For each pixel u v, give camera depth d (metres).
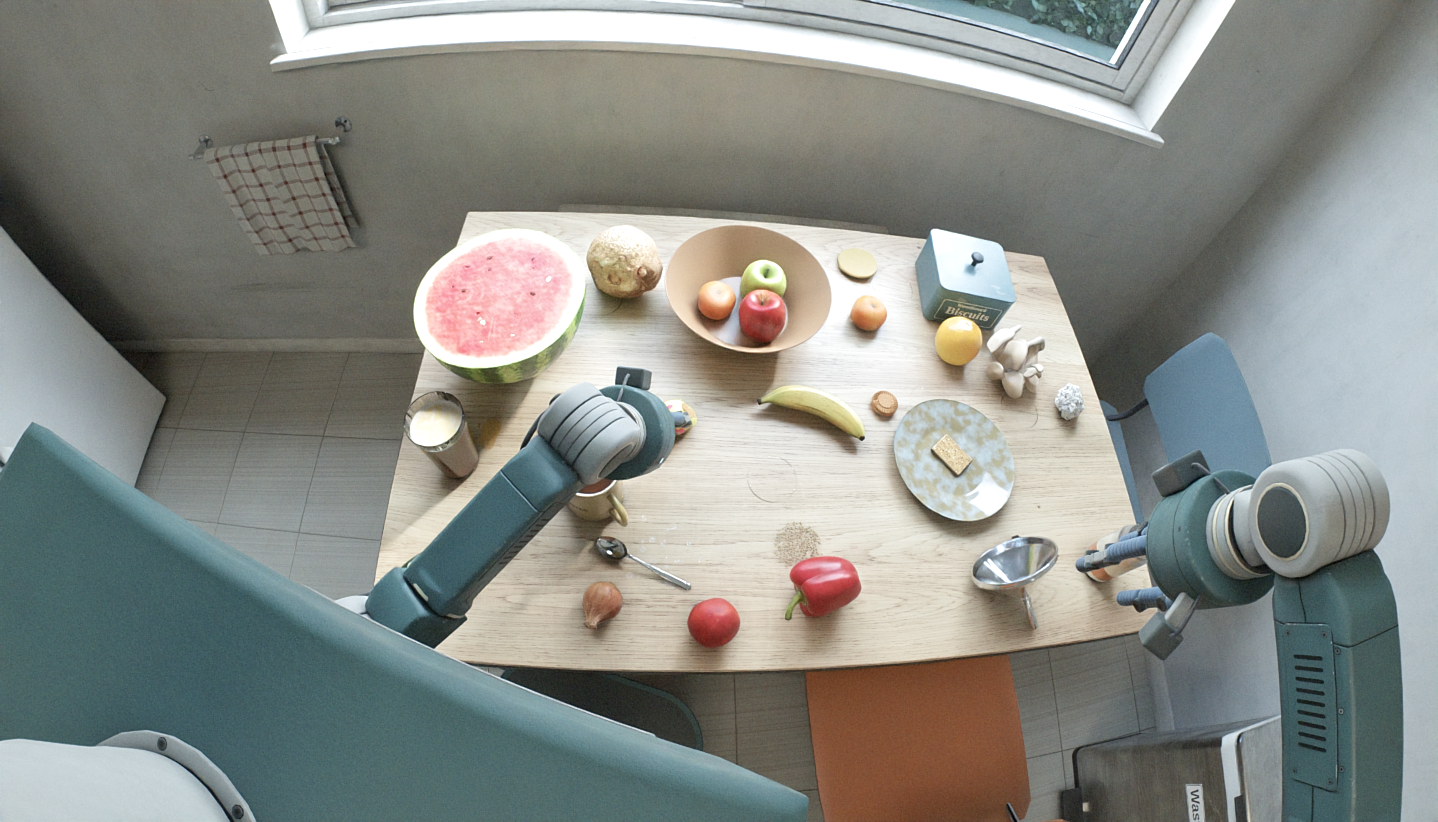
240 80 0.872
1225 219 1.262
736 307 0.999
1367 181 0.826
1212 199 1.208
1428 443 0.722
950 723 0.987
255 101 0.923
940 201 1.291
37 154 0.841
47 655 0.100
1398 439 0.796
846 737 0.958
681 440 0.875
